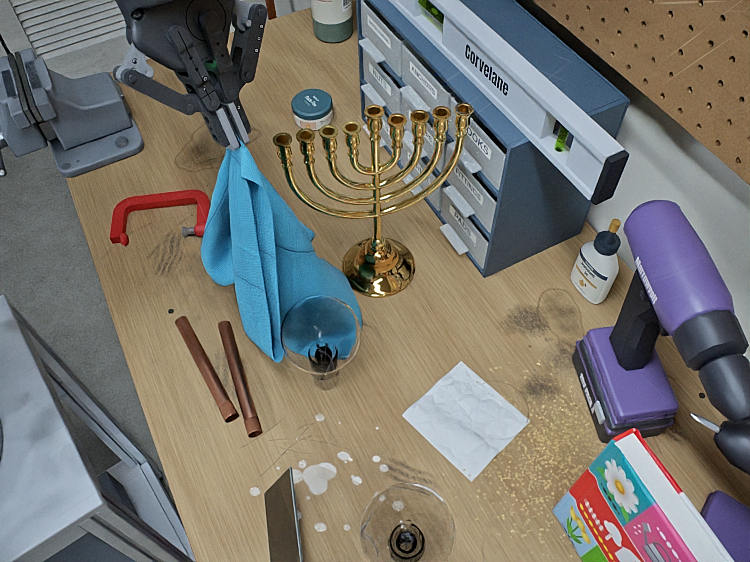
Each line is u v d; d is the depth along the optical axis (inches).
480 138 26.93
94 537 50.03
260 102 40.28
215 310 31.56
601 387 26.47
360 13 33.13
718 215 25.95
